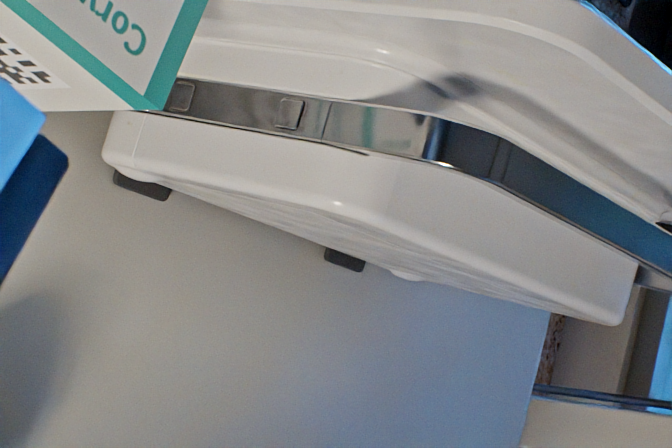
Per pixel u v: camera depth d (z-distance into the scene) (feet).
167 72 1.078
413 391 1.875
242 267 1.577
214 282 1.539
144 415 1.460
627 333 7.079
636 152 1.283
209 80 1.255
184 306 1.502
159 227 1.465
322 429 1.713
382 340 1.810
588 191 1.215
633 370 7.062
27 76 1.099
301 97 1.178
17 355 1.318
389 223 1.166
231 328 1.566
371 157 1.143
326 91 1.162
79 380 1.383
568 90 1.108
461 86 1.190
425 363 1.896
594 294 1.479
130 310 1.436
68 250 1.364
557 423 3.959
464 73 1.159
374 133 1.118
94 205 1.389
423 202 1.197
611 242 1.268
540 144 1.315
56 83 1.092
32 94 1.133
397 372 1.842
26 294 1.323
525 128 1.287
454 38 1.045
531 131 1.296
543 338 2.175
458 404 1.971
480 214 1.273
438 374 1.924
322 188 1.141
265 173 1.182
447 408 1.947
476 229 1.272
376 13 1.039
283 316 1.641
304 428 1.684
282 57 1.204
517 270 1.343
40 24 0.994
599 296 1.489
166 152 1.265
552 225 1.381
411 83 1.156
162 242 1.470
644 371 7.024
